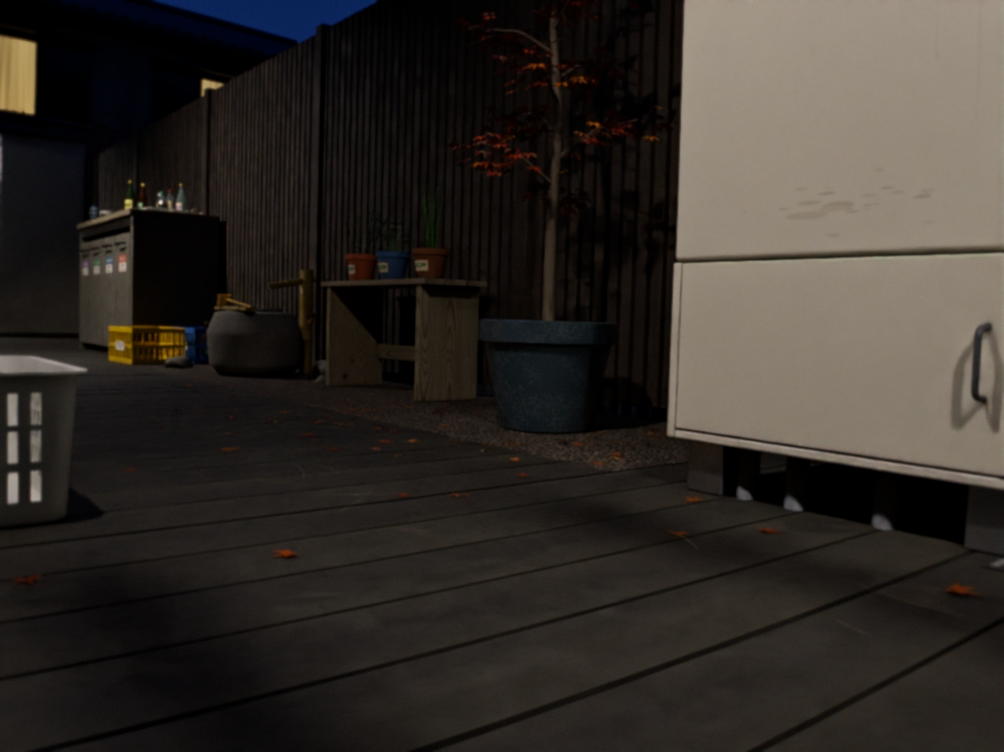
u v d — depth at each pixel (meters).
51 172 7.973
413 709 0.670
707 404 1.504
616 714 0.672
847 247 1.291
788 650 0.813
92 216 5.930
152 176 6.565
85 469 1.605
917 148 1.201
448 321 3.115
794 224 1.362
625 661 0.777
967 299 1.151
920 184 1.200
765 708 0.687
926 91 1.188
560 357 2.264
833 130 1.304
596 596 0.961
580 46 2.836
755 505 1.467
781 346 1.384
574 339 2.244
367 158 3.952
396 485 1.556
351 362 3.655
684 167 1.535
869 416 1.267
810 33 1.329
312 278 4.264
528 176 3.027
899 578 1.057
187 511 1.302
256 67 4.967
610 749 0.616
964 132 1.149
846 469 1.861
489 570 1.051
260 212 4.925
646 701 0.697
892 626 0.882
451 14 3.411
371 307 3.697
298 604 0.905
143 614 0.856
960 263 1.157
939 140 1.176
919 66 1.195
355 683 0.714
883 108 1.239
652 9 2.586
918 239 1.204
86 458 1.722
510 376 2.317
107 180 7.655
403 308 3.730
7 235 7.777
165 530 1.188
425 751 0.611
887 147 1.237
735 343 1.455
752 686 0.729
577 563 1.090
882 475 1.306
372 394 3.299
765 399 1.410
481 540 1.192
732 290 1.457
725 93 1.461
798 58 1.348
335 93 4.190
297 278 4.566
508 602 0.933
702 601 0.951
